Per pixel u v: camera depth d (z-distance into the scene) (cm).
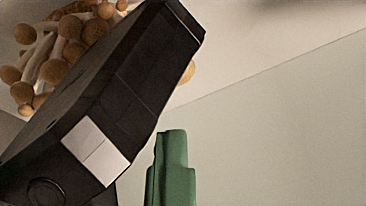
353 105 49.5
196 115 57.3
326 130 50.3
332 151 49.7
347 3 47.3
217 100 56.4
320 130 50.6
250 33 49.6
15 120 73.0
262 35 50.0
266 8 47.1
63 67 40.4
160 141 26.9
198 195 55.6
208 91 56.6
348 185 48.5
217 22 48.1
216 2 46.0
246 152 53.8
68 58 40.5
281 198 51.3
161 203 24.5
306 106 51.6
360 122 48.9
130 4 44.3
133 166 60.1
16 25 42.2
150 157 59.2
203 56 51.8
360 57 49.9
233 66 53.5
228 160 54.6
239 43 50.6
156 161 26.1
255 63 53.3
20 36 42.1
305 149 51.0
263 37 50.2
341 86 50.3
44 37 45.4
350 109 49.5
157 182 25.3
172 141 26.7
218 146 55.4
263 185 52.4
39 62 44.1
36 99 42.8
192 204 24.2
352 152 48.8
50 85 43.5
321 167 49.9
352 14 48.5
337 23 49.4
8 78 43.6
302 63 52.5
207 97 57.0
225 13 47.2
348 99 49.8
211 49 51.1
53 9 45.2
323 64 51.5
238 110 55.0
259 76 54.5
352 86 49.8
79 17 42.7
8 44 48.3
